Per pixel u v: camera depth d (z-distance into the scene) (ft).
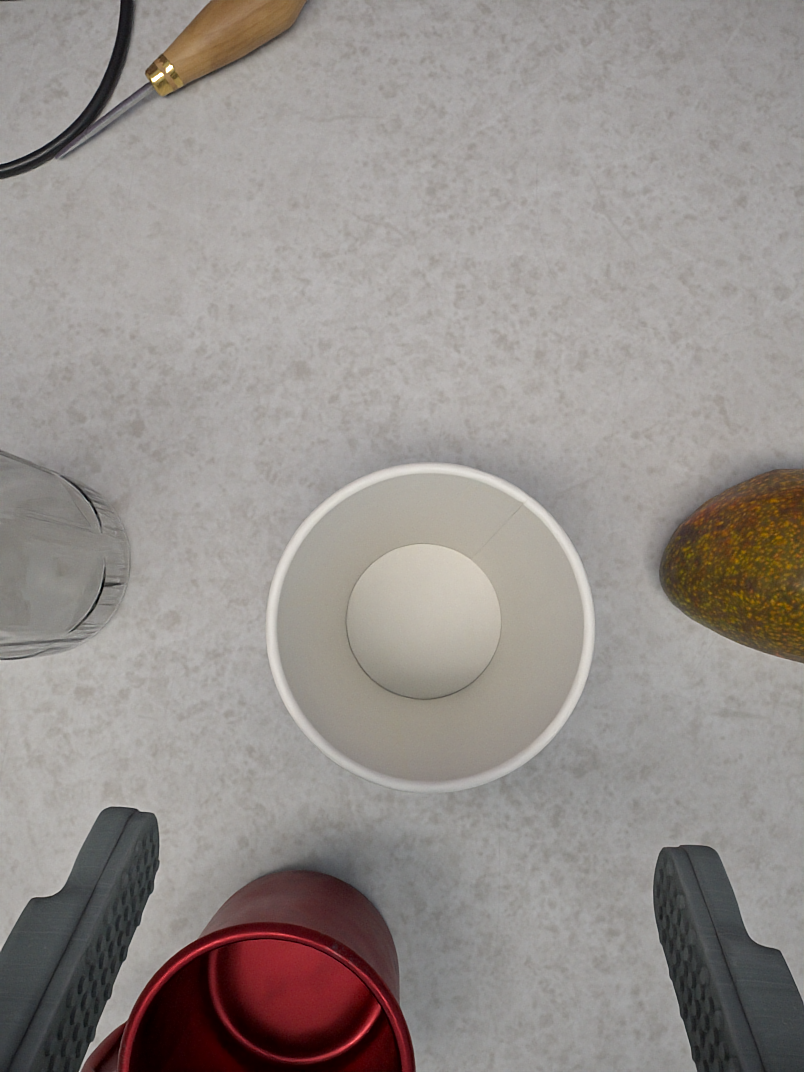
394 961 0.992
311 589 0.869
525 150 1.178
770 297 1.153
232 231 1.169
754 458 1.130
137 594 1.119
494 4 1.201
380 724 0.900
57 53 1.199
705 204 1.168
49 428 1.143
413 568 1.093
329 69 1.193
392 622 1.085
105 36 1.201
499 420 1.138
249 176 1.177
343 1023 1.050
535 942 1.069
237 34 1.133
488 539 0.954
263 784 1.092
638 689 1.100
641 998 1.060
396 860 1.081
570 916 1.072
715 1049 0.455
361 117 1.185
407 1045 0.810
